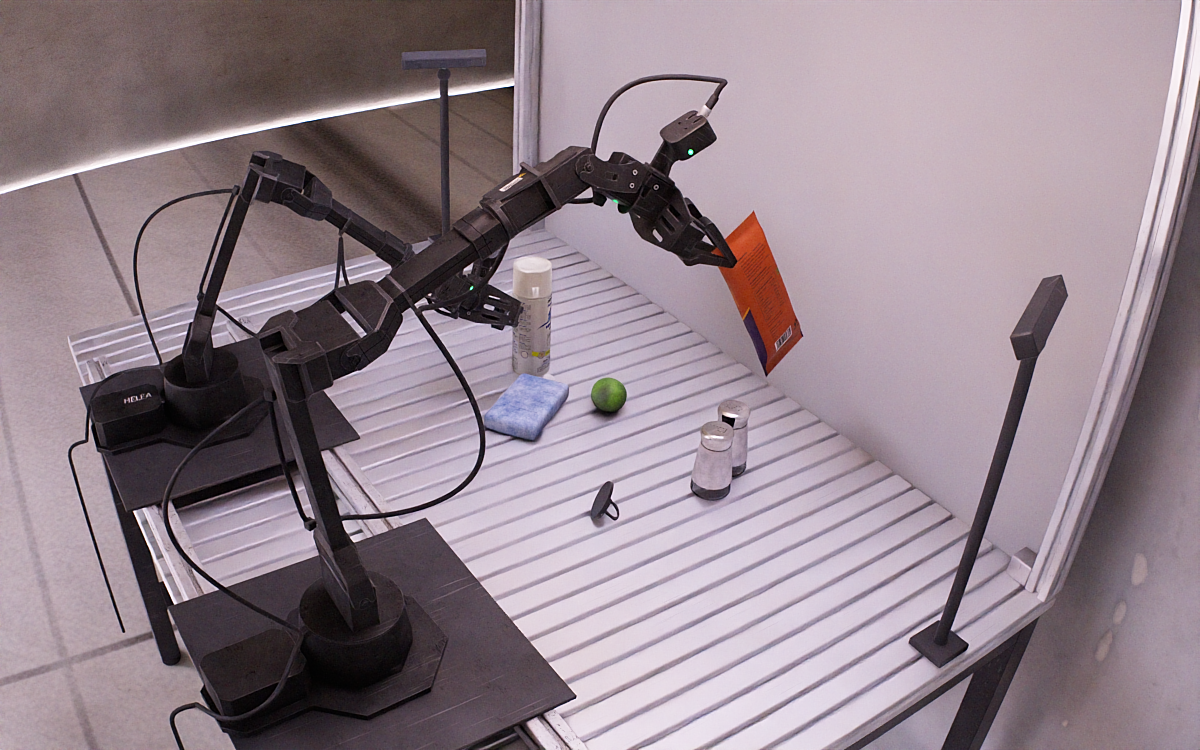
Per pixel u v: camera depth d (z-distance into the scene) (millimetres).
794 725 1240
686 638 1363
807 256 1720
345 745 1131
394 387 1833
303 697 1171
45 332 3700
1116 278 1233
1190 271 1221
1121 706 1477
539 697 1210
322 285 2146
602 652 1337
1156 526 1363
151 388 1618
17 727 2161
